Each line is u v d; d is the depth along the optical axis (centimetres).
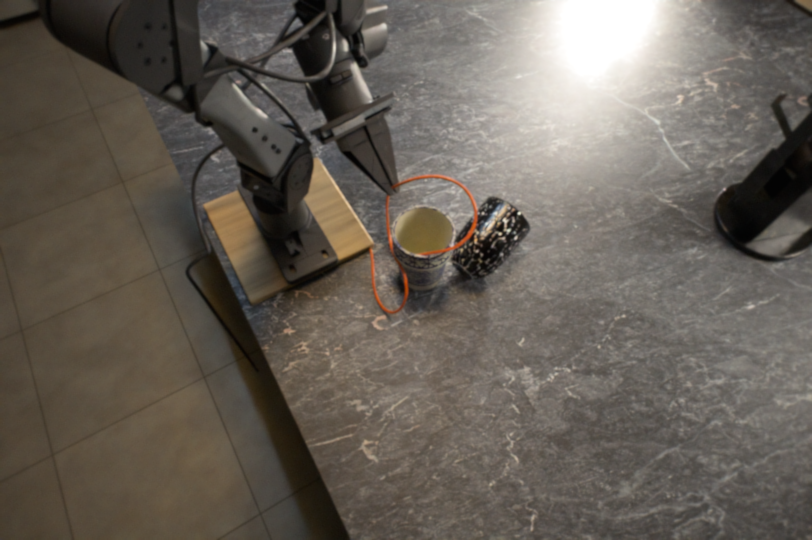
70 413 140.5
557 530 55.7
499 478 58.2
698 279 71.1
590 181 79.4
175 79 41.8
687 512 56.7
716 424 61.4
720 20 98.8
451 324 67.5
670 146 83.1
